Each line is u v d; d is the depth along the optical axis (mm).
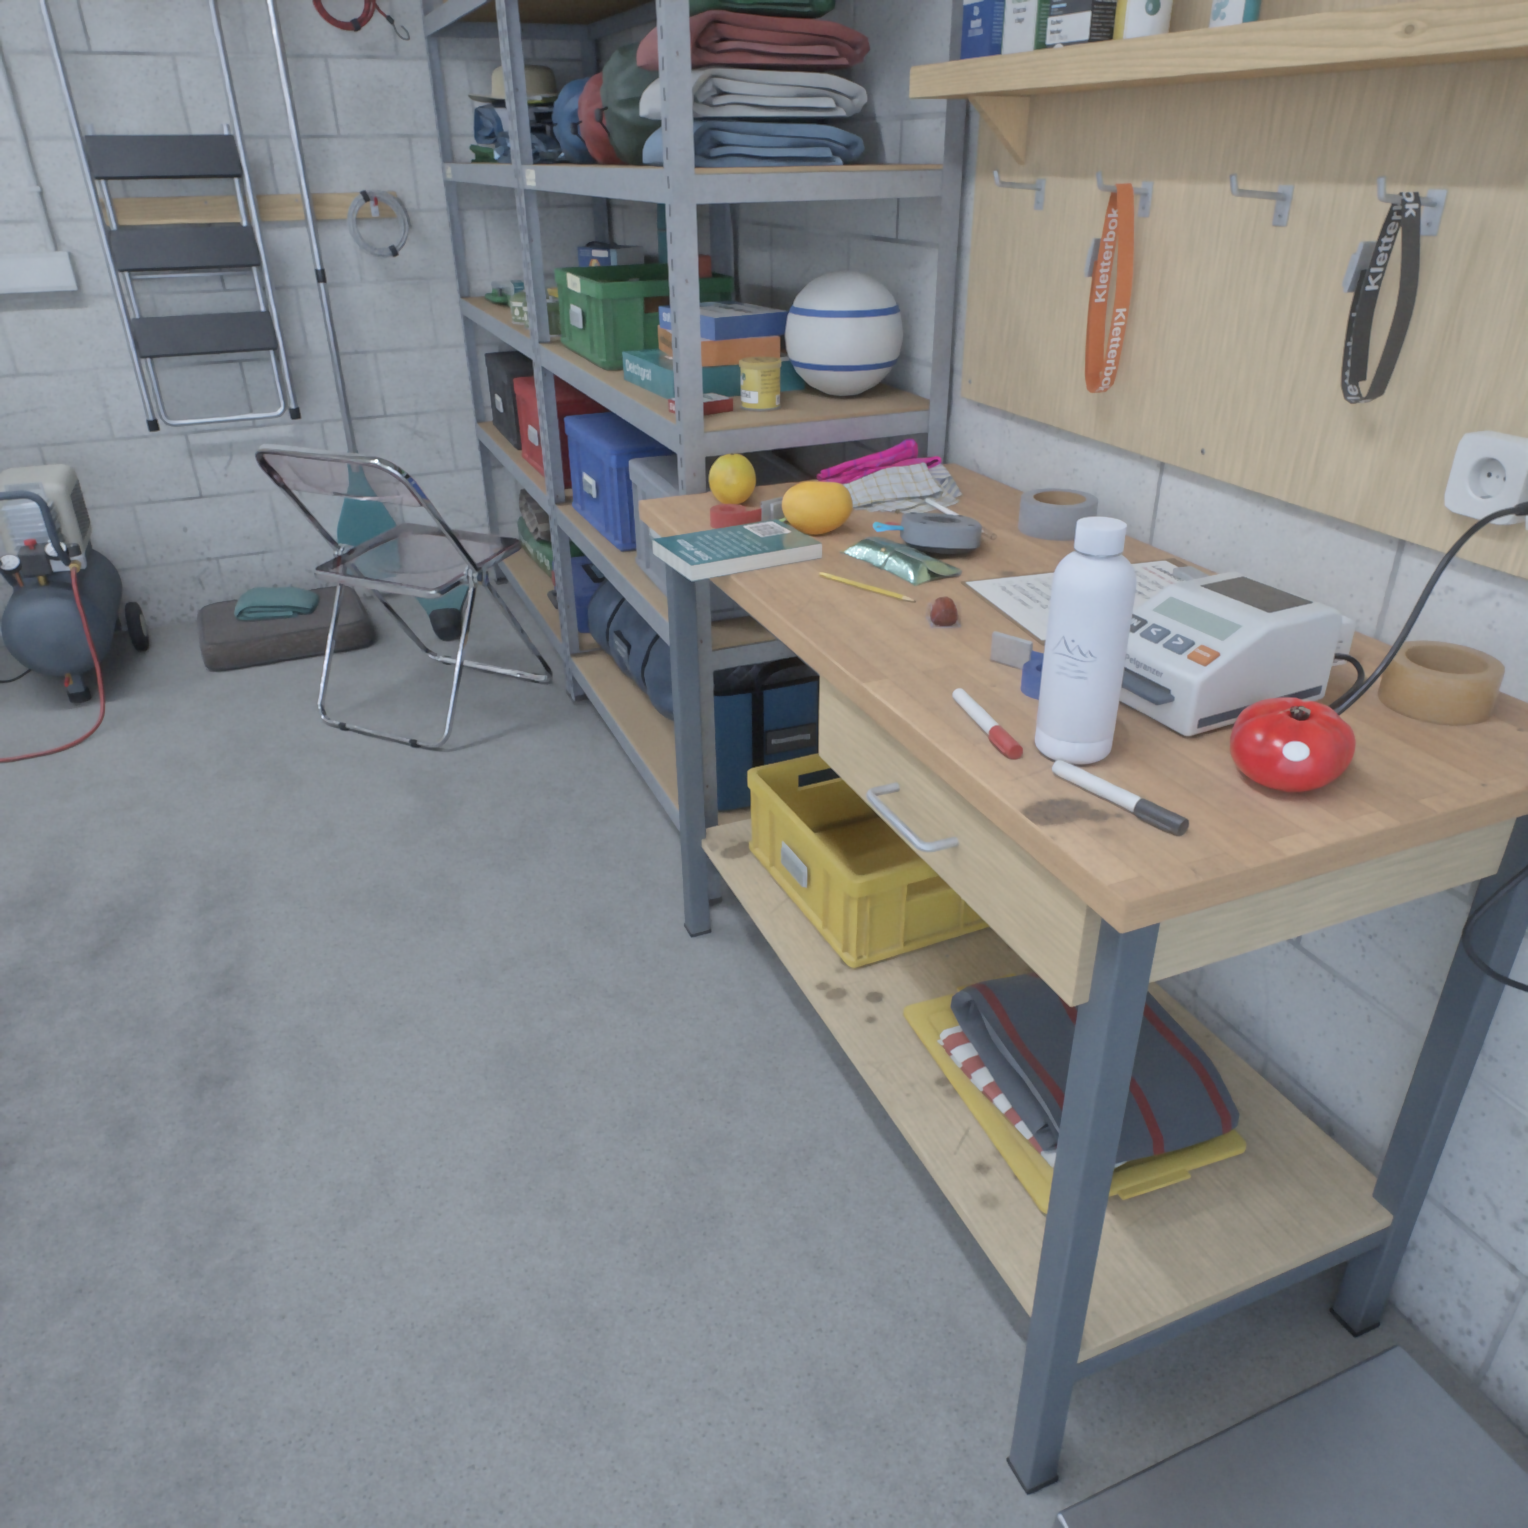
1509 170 1075
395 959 2192
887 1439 1367
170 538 3660
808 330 2007
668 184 1723
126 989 2122
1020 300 1797
